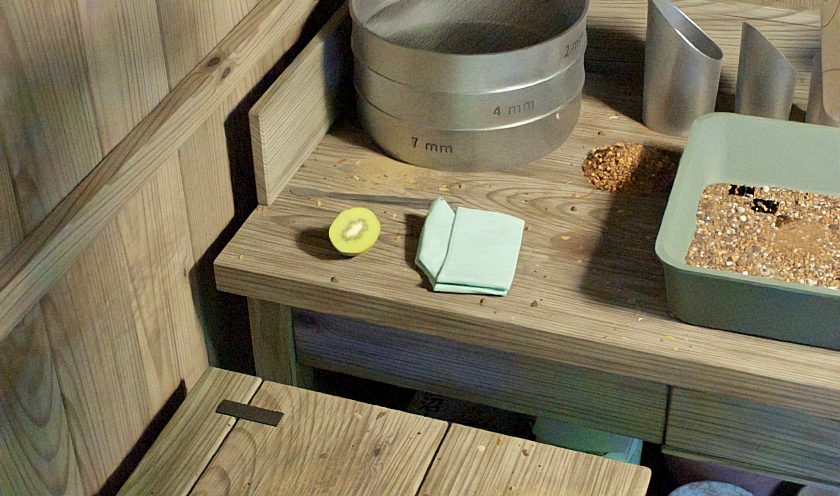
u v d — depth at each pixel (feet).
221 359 5.596
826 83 2.850
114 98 4.408
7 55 3.809
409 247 5.099
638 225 5.176
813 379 4.444
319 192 5.406
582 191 5.375
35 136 4.014
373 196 5.345
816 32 5.686
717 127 5.290
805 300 4.436
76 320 4.431
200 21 4.878
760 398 4.536
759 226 5.112
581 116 5.845
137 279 4.781
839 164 5.210
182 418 4.947
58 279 4.280
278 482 4.674
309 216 5.282
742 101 5.598
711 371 4.543
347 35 5.799
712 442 4.861
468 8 5.879
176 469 4.737
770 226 5.123
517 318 4.740
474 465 4.716
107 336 4.647
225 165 5.295
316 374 6.736
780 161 5.280
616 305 4.785
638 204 5.291
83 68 4.196
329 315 5.168
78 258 4.372
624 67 6.087
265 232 5.202
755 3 5.727
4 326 3.861
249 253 5.094
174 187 4.923
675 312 4.690
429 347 5.083
